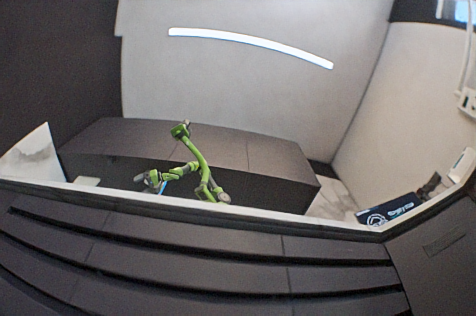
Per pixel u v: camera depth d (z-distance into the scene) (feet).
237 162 4.021
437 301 1.112
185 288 1.237
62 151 3.151
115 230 1.361
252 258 1.601
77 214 1.348
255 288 1.299
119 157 3.442
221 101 6.173
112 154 3.390
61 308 0.847
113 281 1.158
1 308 0.464
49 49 1.531
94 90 3.905
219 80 5.600
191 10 3.656
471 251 1.027
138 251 1.292
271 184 4.170
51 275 0.899
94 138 3.761
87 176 3.810
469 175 1.251
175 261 1.316
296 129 6.956
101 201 1.537
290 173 4.179
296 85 5.682
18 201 1.163
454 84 1.792
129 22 3.552
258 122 6.789
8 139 1.495
